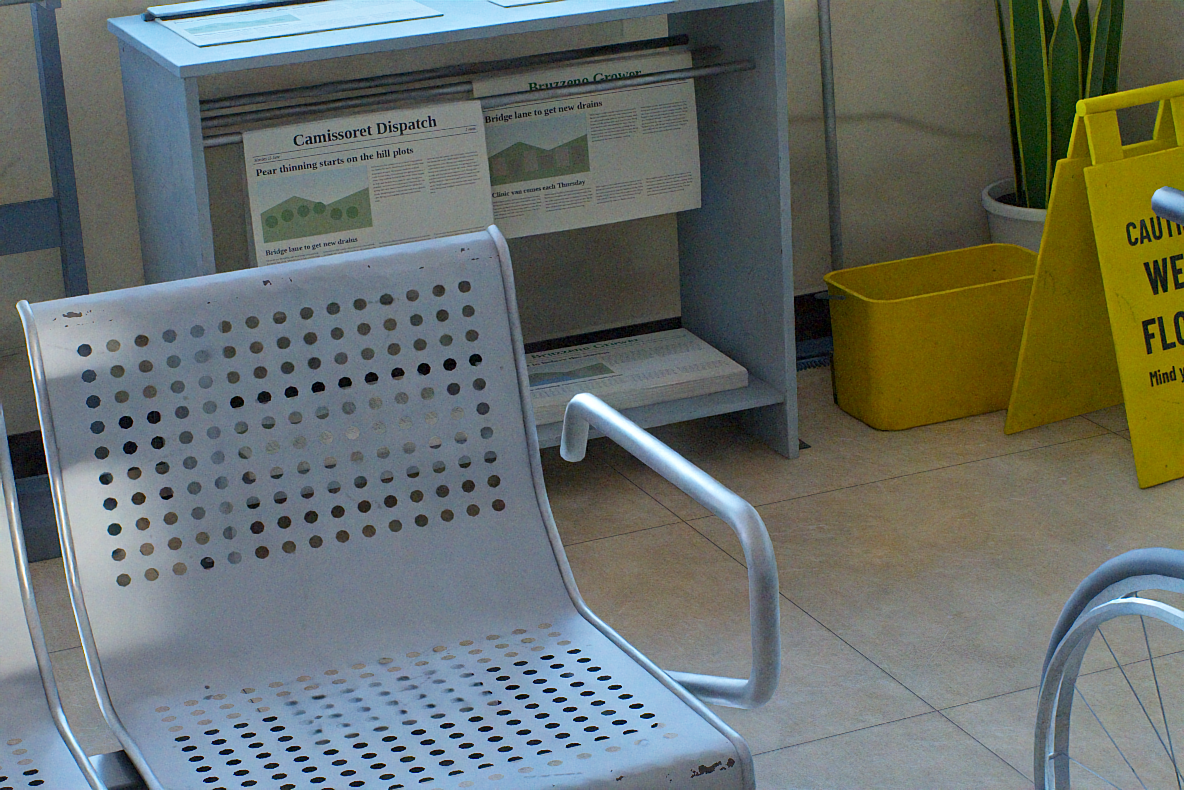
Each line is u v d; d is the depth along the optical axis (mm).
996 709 3543
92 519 2734
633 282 4914
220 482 4145
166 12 4210
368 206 4137
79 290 4329
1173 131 4379
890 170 5061
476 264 2872
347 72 4589
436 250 2866
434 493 2866
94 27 4398
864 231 5076
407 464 2854
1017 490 4301
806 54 4924
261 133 4048
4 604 2702
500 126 4333
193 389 2766
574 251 4850
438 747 2542
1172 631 3748
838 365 4685
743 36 4372
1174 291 4305
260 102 4313
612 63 4385
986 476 4369
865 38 4963
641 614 3909
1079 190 4332
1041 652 3706
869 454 4498
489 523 2881
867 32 4961
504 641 2783
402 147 4138
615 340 4684
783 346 4436
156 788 2483
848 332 4618
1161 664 3647
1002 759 3404
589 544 4182
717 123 4526
